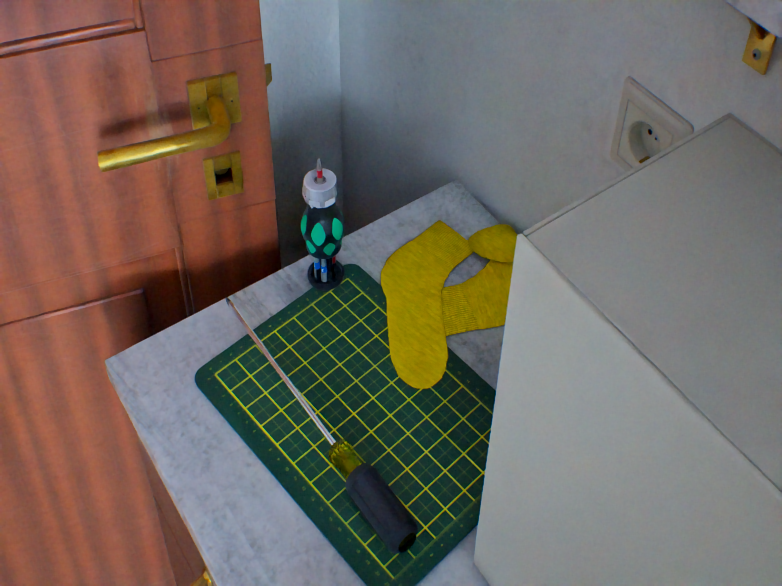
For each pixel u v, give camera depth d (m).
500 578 0.769
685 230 0.572
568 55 0.904
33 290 1.009
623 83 0.852
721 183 0.600
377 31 1.207
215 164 0.973
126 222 0.984
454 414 0.905
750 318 0.526
